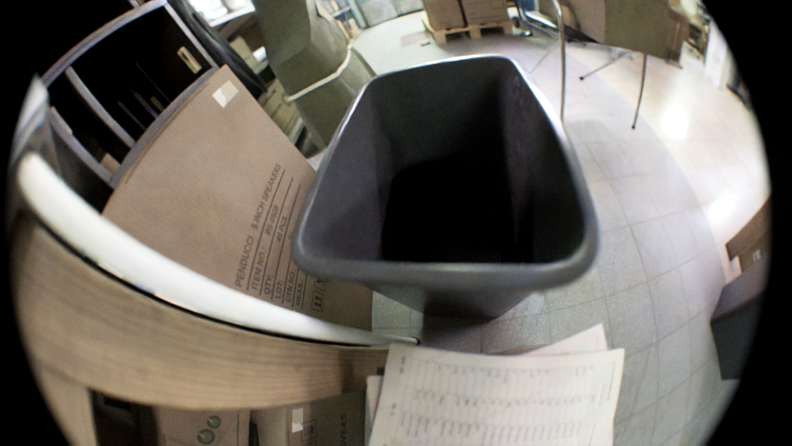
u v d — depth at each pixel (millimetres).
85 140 122
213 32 584
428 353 232
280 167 397
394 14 3274
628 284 388
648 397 182
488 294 229
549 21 460
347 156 314
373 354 394
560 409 138
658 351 234
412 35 2093
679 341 189
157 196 168
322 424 351
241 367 148
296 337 724
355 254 326
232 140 288
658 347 240
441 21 1423
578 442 102
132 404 265
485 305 306
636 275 382
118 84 143
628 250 426
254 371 160
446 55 1436
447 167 554
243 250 295
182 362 98
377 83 380
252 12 935
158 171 169
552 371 166
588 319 415
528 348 338
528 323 491
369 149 374
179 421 146
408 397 212
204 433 174
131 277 66
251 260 306
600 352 146
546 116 186
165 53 170
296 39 671
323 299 463
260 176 346
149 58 159
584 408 123
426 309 446
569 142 159
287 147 419
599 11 219
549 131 184
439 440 172
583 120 701
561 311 464
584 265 113
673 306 255
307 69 770
